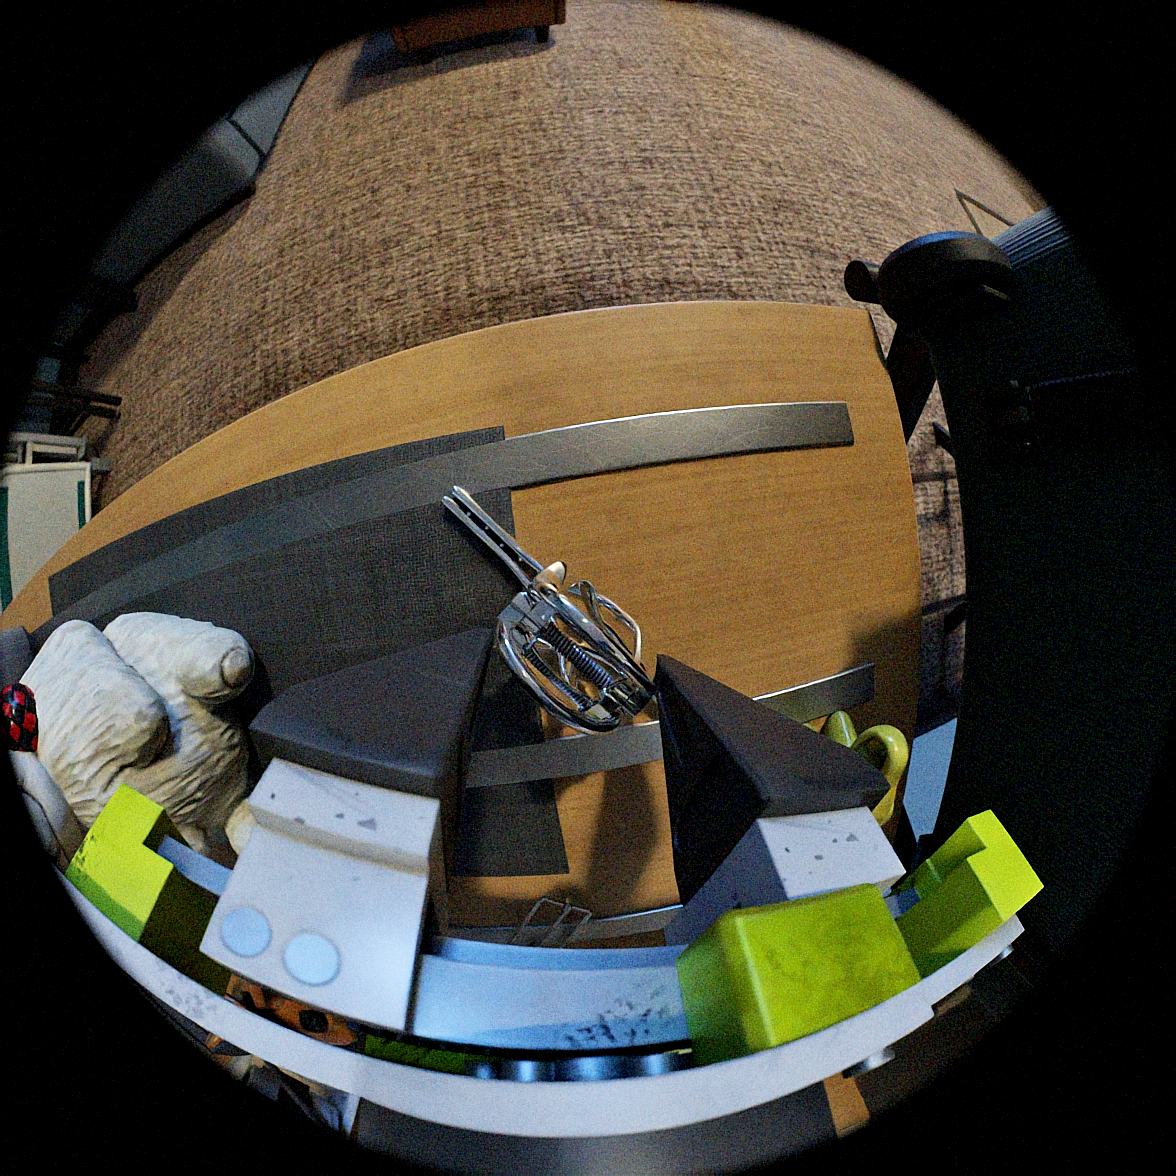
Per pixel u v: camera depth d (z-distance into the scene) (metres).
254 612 0.129
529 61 0.460
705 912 0.054
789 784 0.051
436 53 0.424
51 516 0.389
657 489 0.130
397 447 0.123
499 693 0.135
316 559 0.127
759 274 0.587
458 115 0.497
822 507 0.132
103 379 0.526
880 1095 0.094
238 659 0.111
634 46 0.449
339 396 0.121
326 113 0.449
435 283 0.575
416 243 0.559
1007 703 0.124
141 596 0.125
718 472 0.130
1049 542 0.095
